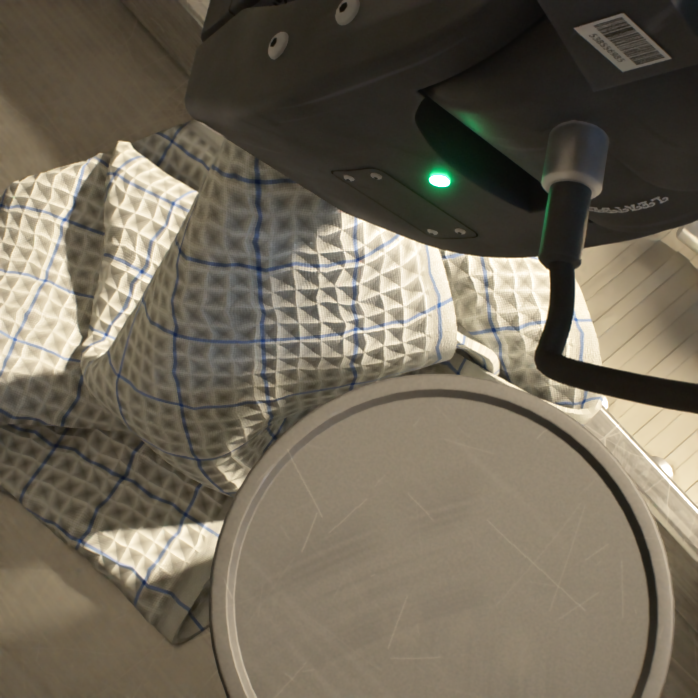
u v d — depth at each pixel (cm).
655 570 34.9
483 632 34.5
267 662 34.1
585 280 58.2
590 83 20.8
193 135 50.2
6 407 45.5
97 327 47.1
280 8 26.5
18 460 47.0
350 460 35.9
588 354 42.1
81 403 46.2
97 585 46.4
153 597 45.1
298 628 34.4
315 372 39.6
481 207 27.9
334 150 26.8
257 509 35.4
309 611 34.5
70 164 51.7
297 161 28.6
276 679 33.9
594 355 42.1
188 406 40.5
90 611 46.1
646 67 20.1
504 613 34.6
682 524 41.5
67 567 46.6
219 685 45.4
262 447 45.1
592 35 19.4
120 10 54.0
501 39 22.4
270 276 36.4
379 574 34.9
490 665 34.2
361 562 35.0
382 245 37.0
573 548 35.2
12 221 49.3
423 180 27.2
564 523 35.4
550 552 35.2
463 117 23.9
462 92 23.2
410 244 38.0
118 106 52.6
